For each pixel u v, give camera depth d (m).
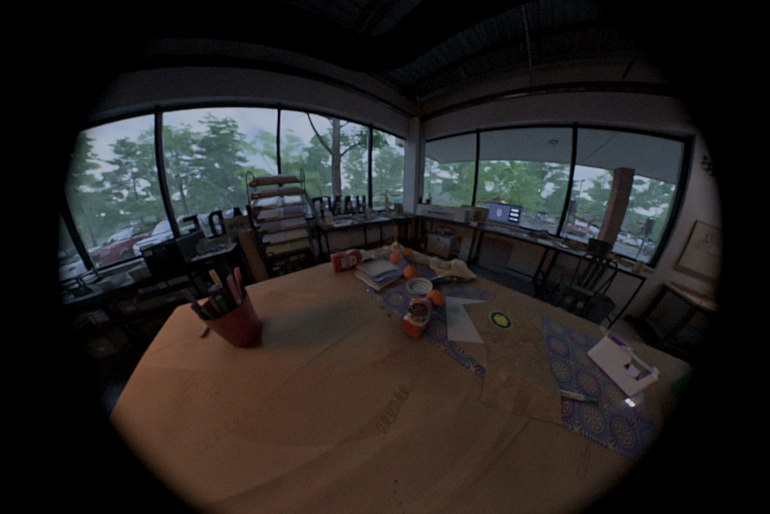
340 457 0.073
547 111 0.885
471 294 0.434
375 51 0.706
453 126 2.096
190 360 0.105
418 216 2.728
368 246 2.611
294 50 0.496
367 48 0.674
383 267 0.594
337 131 4.210
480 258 2.398
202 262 0.708
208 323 0.136
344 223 1.900
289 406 0.125
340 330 0.305
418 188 3.078
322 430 0.104
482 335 0.272
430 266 0.577
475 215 2.302
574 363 0.127
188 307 0.222
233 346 0.188
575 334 0.188
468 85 1.558
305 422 0.109
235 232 1.237
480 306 0.371
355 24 0.581
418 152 2.720
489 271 2.212
